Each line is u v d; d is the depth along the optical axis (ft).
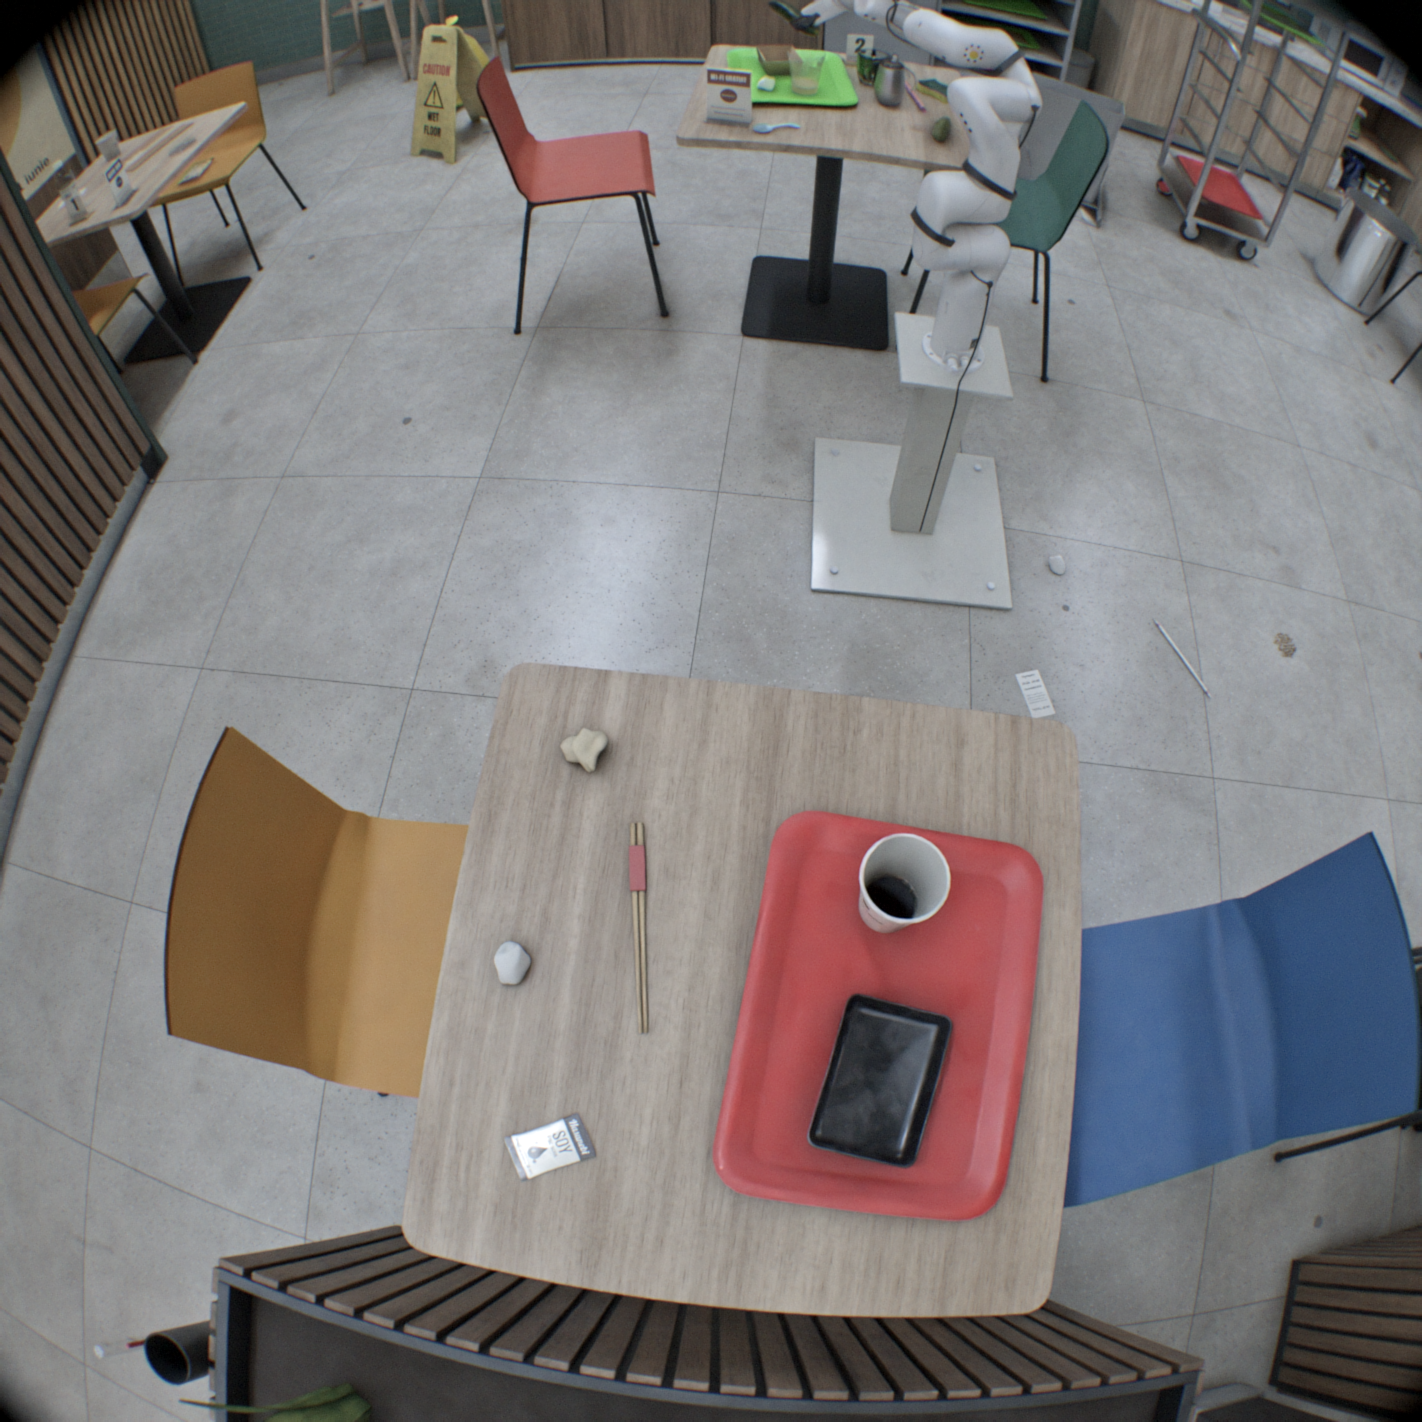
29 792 5.930
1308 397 7.766
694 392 7.425
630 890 3.152
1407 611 6.590
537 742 3.412
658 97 10.186
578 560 6.690
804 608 6.496
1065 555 6.714
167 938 2.893
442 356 7.736
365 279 8.400
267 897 3.554
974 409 7.370
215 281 8.715
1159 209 9.270
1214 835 5.739
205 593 6.675
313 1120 5.002
